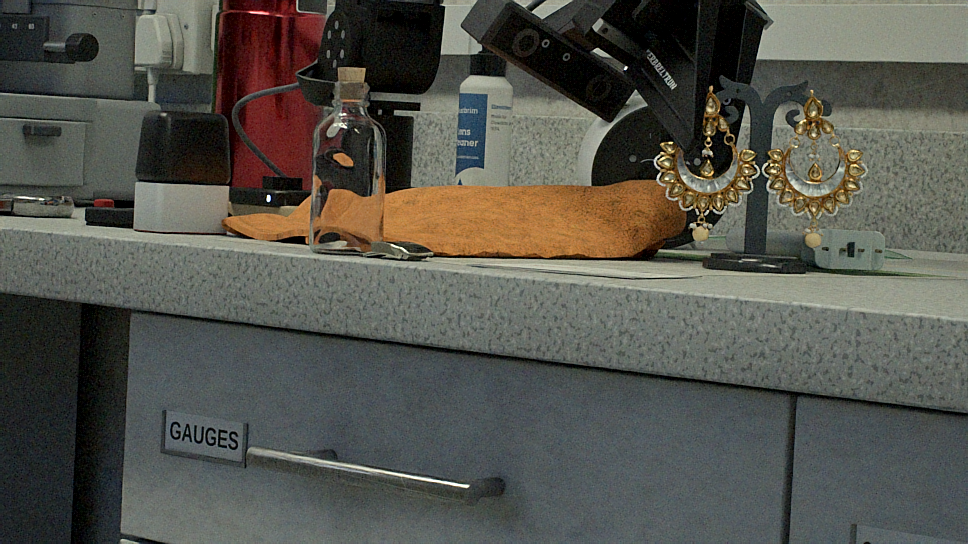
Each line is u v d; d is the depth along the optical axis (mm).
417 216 1635
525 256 1577
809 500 1277
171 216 1693
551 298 1353
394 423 1476
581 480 1379
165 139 1688
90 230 1684
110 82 2234
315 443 1520
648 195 1655
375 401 1486
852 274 1596
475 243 1554
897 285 1483
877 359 1214
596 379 1373
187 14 2528
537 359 1362
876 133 2005
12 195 1869
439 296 1409
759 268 1548
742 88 1570
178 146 1692
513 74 2293
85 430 2700
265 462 1482
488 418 1426
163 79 2621
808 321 1241
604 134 1865
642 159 1867
